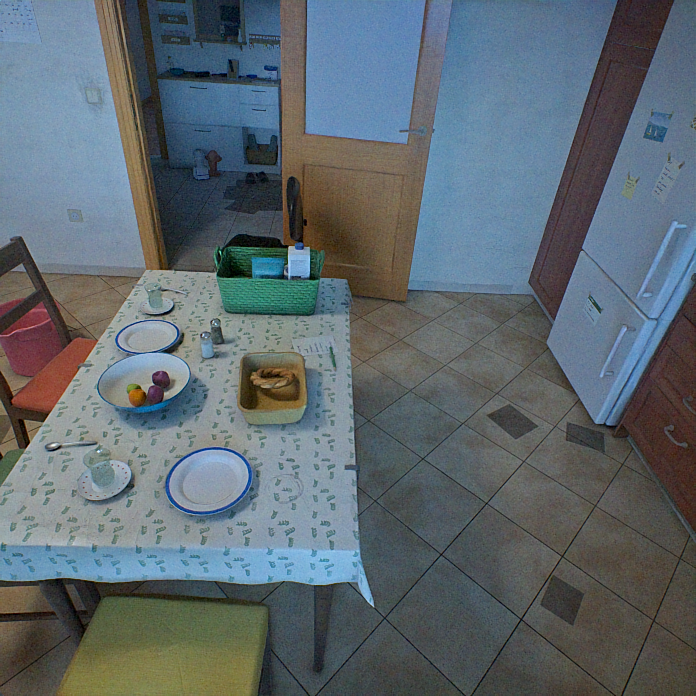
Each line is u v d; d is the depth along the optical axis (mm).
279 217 4455
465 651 1586
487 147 2961
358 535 1060
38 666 1475
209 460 1184
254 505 1101
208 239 3980
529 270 3458
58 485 1111
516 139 2937
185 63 5122
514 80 2751
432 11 2398
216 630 1153
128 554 1015
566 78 2751
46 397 1748
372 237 3128
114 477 1133
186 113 5057
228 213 4453
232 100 4995
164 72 5050
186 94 4954
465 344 3002
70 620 1285
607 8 2562
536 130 2910
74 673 1070
